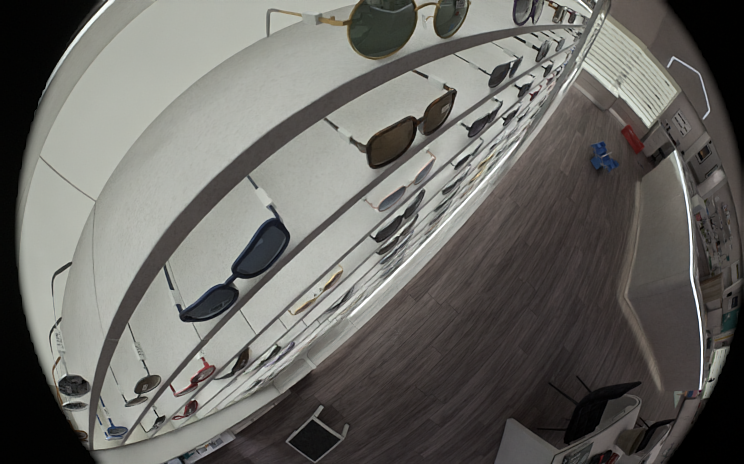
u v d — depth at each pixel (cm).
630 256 165.4
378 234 39.9
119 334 6.7
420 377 143.5
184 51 9.8
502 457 102.3
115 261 7.3
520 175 200.8
